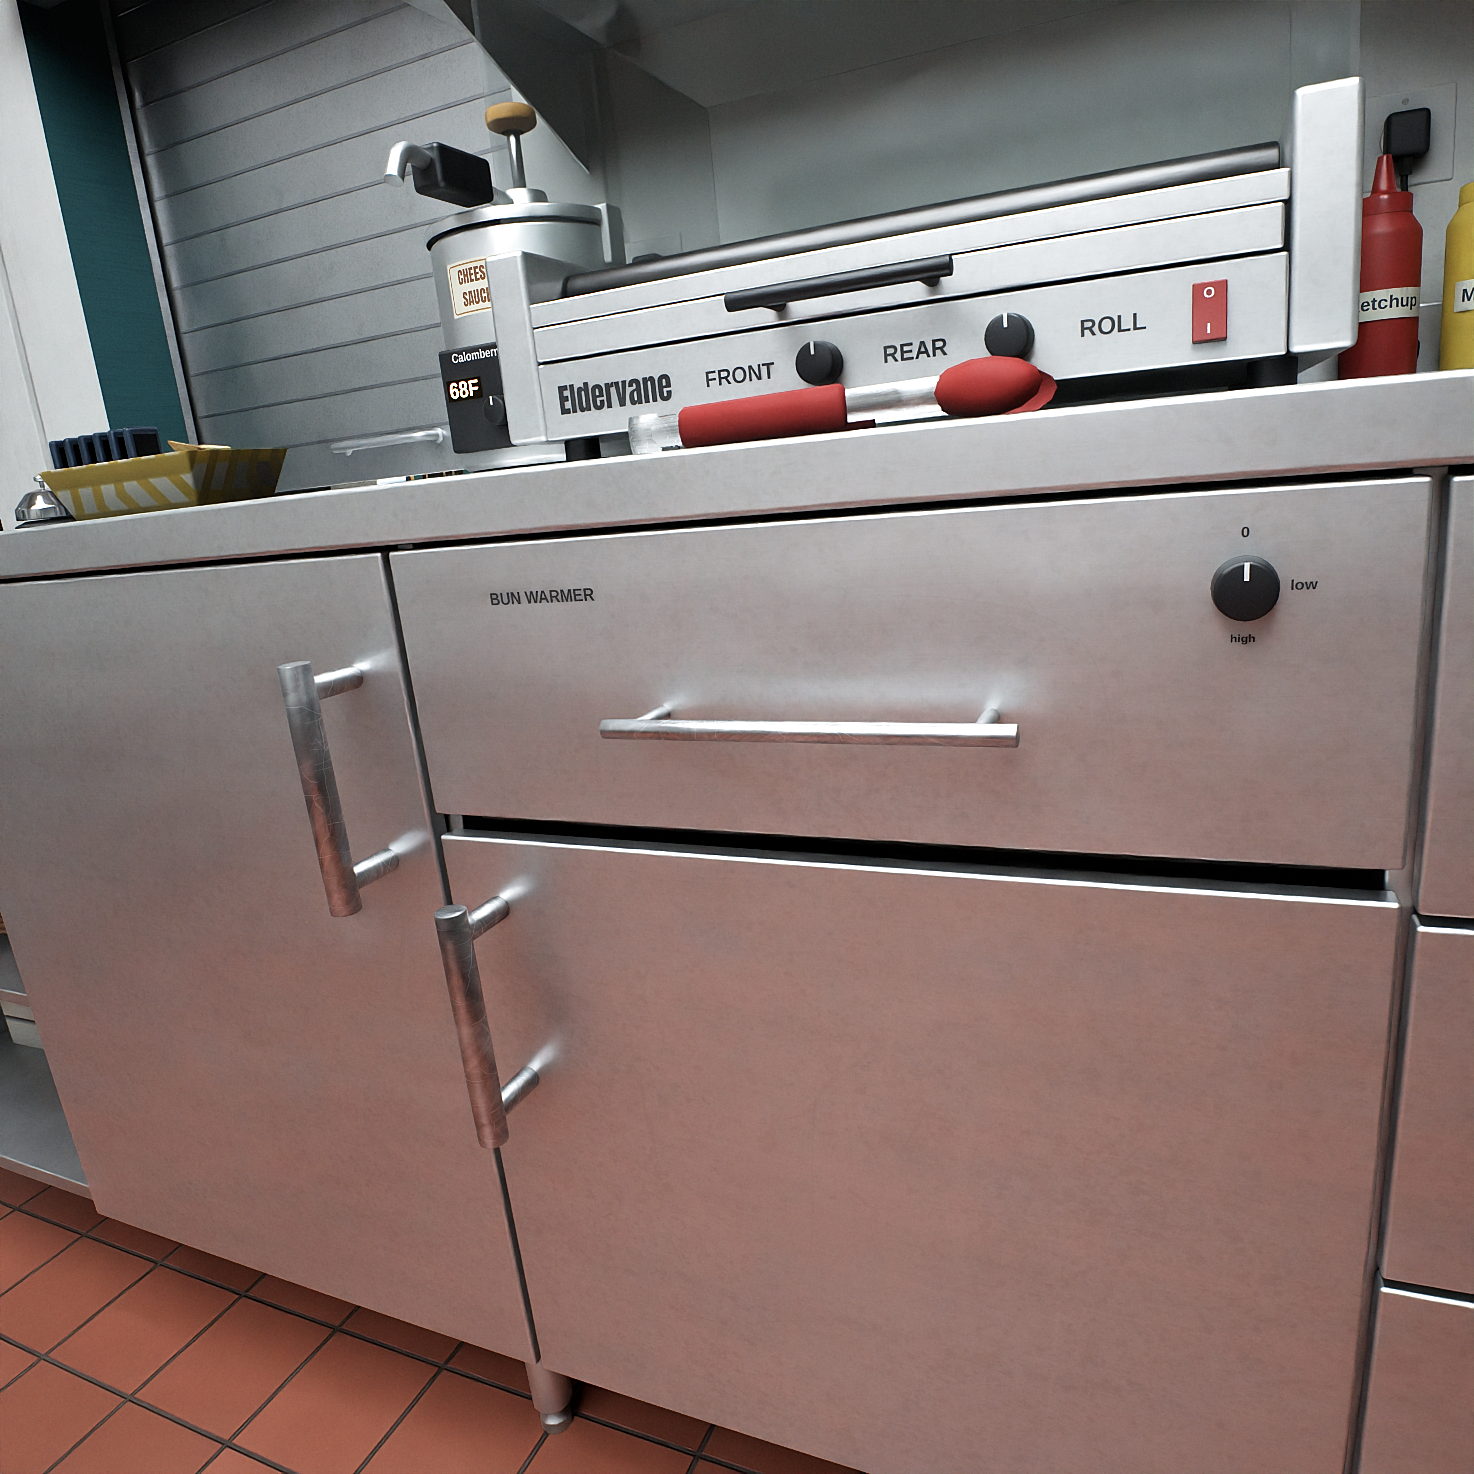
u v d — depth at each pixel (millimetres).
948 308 608
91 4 1620
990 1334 650
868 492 528
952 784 557
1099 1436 638
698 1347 763
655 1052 697
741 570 573
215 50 1602
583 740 649
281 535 700
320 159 1579
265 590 726
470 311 977
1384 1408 555
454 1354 1063
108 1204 1074
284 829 788
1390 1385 550
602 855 668
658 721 575
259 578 725
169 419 1780
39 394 1727
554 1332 827
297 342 1695
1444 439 422
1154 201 550
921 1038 610
